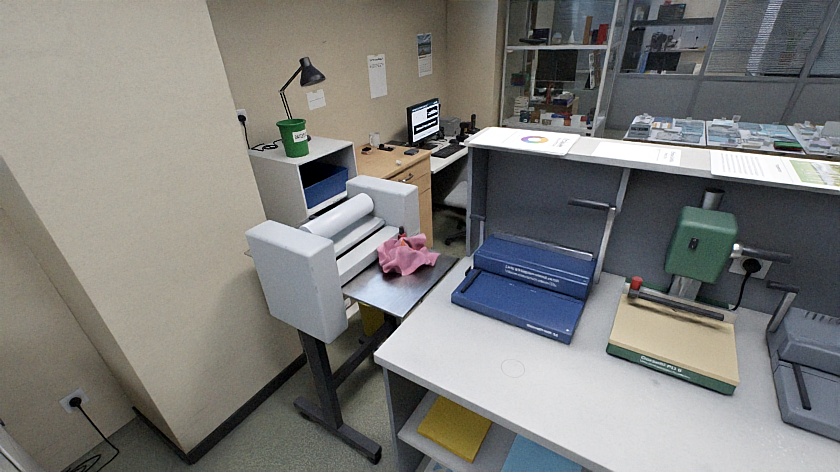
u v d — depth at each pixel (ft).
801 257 3.415
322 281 3.989
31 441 5.288
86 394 5.725
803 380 2.880
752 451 2.616
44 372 5.225
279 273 4.210
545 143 3.777
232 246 5.387
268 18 6.736
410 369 3.357
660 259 4.081
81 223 3.865
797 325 3.129
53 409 5.416
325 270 3.988
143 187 4.261
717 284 3.890
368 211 5.109
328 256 3.975
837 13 14.959
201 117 4.610
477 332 3.716
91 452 5.917
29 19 3.230
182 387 5.255
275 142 7.310
